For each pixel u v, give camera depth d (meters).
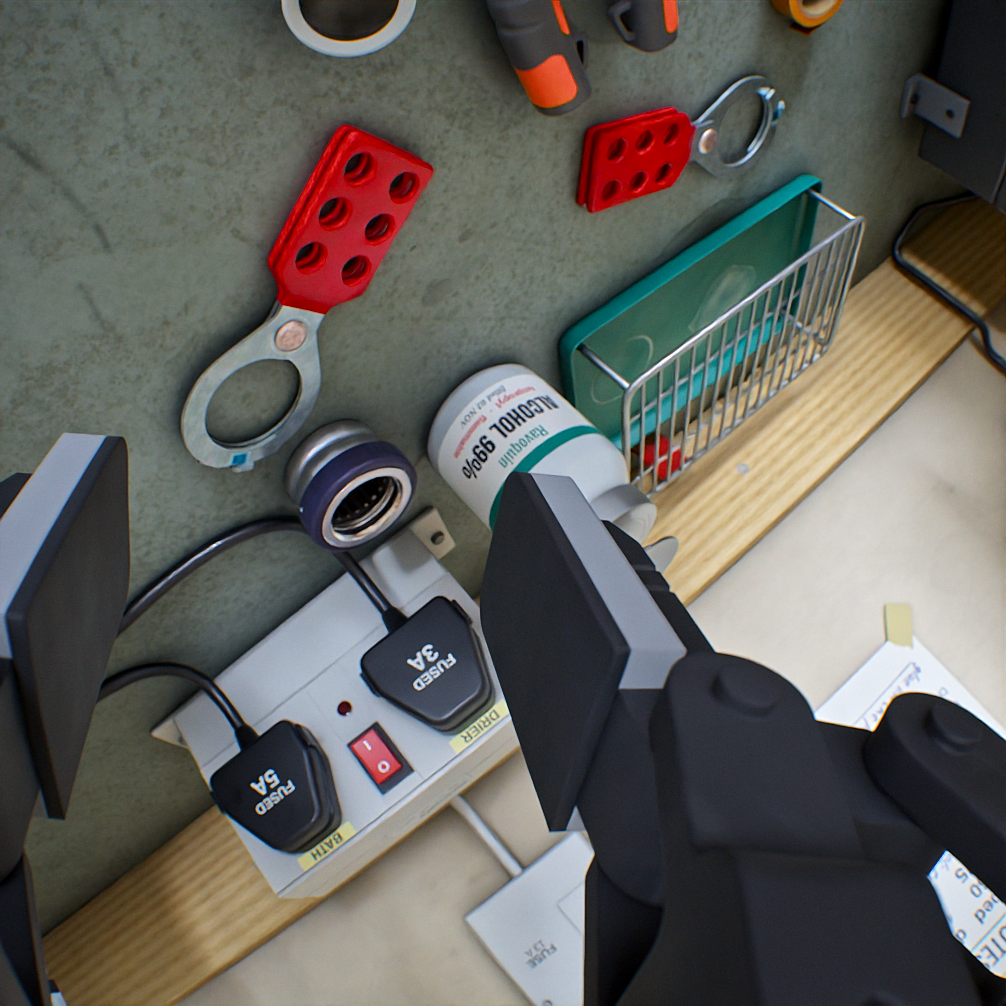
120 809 0.387
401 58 0.200
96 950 0.423
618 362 0.401
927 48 0.374
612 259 0.338
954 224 0.569
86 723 0.067
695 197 0.343
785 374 0.529
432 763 0.324
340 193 0.213
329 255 0.227
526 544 0.084
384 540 0.379
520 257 0.298
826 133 0.374
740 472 0.502
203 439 0.248
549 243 0.303
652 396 0.455
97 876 0.423
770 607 0.481
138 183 0.177
